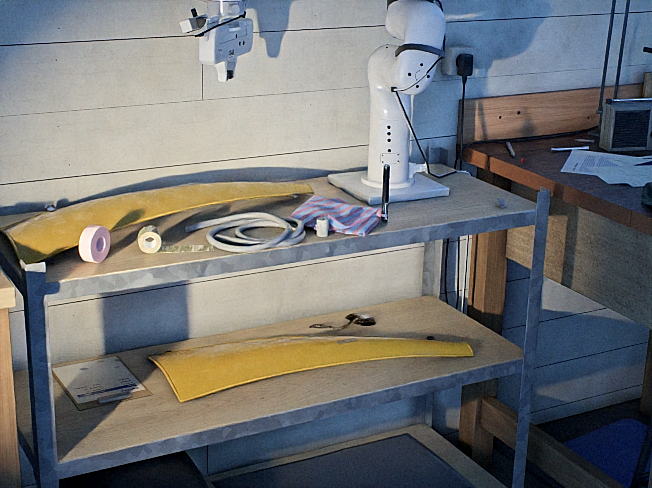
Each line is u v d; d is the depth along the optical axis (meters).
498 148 2.806
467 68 2.715
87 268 2.029
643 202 2.319
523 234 2.784
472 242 2.888
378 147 2.504
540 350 3.213
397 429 3.011
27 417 2.235
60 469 2.076
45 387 2.009
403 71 2.374
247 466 2.809
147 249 2.110
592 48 2.971
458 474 2.790
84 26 2.307
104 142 2.402
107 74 2.360
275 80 2.553
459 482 2.754
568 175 2.569
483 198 2.517
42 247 2.072
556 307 3.193
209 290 2.634
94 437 2.163
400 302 2.872
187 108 2.470
